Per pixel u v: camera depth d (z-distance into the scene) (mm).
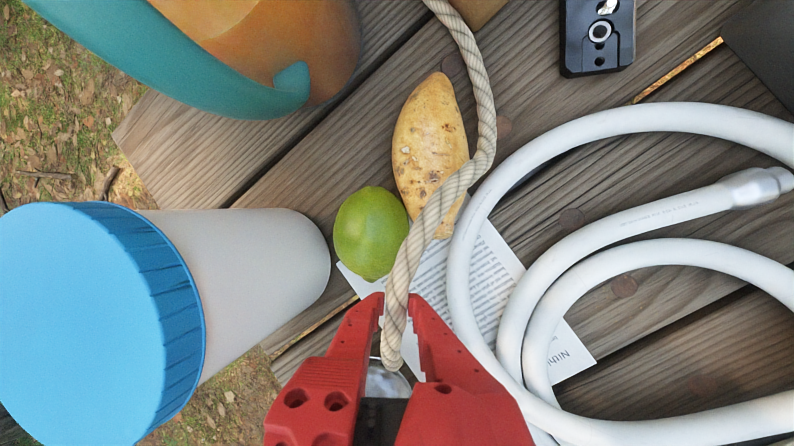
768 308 185
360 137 234
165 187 283
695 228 190
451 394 72
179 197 281
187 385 110
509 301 209
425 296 234
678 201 174
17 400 117
